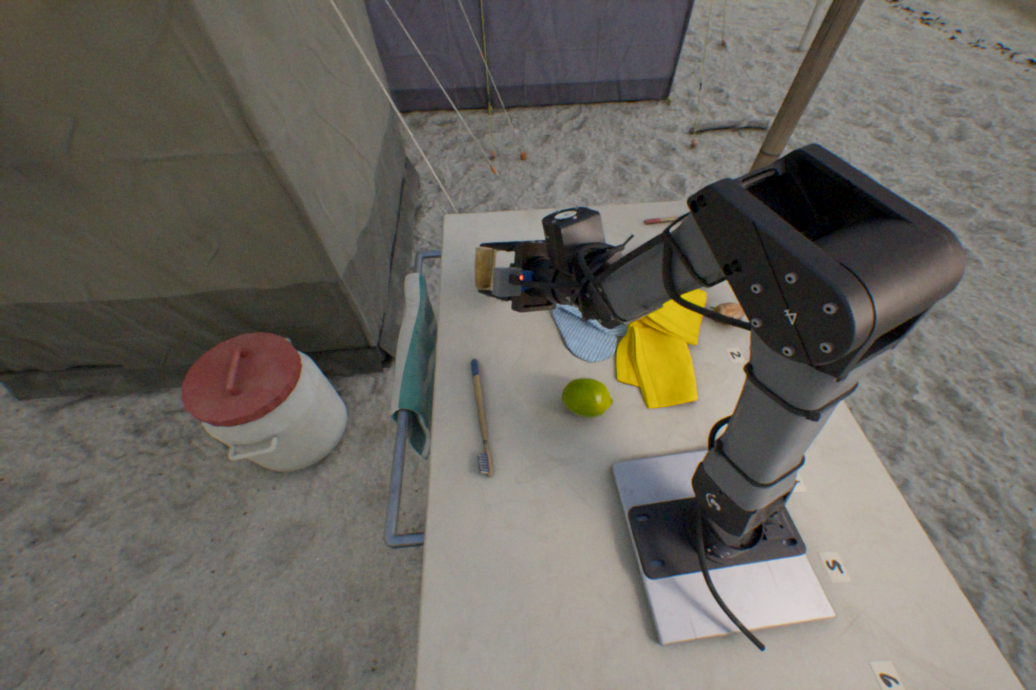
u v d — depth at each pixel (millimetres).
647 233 851
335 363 1533
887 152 2404
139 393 1544
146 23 730
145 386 1533
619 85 2710
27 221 987
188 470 1378
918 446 1408
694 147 2461
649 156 2423
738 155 2416
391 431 1446
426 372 756
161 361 1464
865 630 469
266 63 897
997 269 1869
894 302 217
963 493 1323
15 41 728
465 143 2520
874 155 2389
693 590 477
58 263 1087
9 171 895
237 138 881
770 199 289
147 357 1448
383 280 1607
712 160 2391
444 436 599
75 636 1135
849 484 558
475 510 540
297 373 1180
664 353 667
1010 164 2312
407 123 2656
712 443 456
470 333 706
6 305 1188
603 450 585
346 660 1090
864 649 460
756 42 3300
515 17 2388
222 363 1174
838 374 245
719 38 3358
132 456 1409
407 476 1355
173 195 967
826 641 463
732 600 472
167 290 1189
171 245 1072
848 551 513
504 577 497
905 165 2328
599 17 2424
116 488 1350
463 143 2520
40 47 741
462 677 446
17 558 1244
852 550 514
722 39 3346
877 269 217
